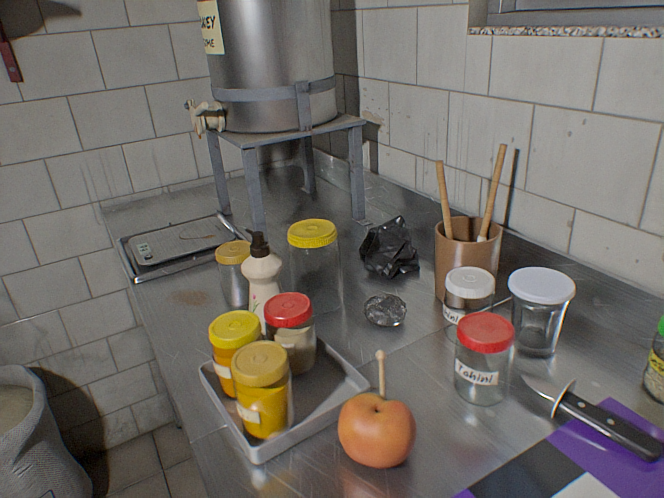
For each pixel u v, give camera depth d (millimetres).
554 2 784
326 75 1031
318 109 1034
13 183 1288
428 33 939
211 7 938
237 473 570
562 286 681
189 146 1481
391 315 788
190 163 1501
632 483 521
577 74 699
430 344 755
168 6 1316
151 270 1034
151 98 1379
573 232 779
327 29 1007
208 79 1437
